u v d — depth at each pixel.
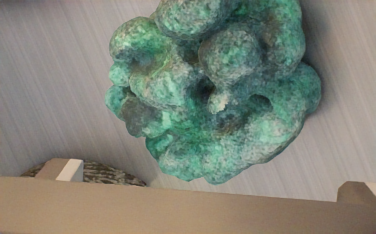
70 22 0.414
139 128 0.344
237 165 0.345
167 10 0.318
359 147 0.352
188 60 0.332
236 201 0.138
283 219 0.132
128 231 0.123
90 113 0.429
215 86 0.344
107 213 0.129
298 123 0.340
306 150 0.367
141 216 0.129
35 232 0.121
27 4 0.425
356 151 0.353
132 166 0.427
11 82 0.453
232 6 0.337
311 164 0.368
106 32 0.404
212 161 0.348
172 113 0.339
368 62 0.335
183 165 0.355
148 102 0.339
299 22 0.336
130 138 0.421
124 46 0.339
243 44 0.318
